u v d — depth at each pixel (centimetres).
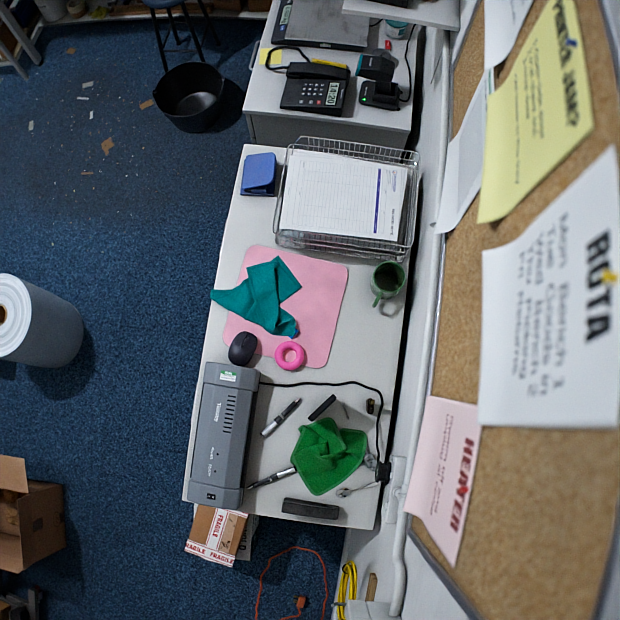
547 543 35.5
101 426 214.5
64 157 239.3
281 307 137.1
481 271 70.3
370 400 125.5
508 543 43.4
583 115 39.0
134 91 246.3
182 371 219.6
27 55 254.0
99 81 248.2
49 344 191.6
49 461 210.9
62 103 245.9
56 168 238.1
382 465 110.5
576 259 39.5
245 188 138.9
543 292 46.1
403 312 137.4
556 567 32.8
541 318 45.9
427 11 106.1
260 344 135.3
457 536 59.0
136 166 237.7
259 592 200.7
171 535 205.8
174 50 226.8
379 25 167.1
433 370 92.7
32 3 229.9
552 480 37.7
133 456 212.3
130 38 253.9
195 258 228.9
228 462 121.8
